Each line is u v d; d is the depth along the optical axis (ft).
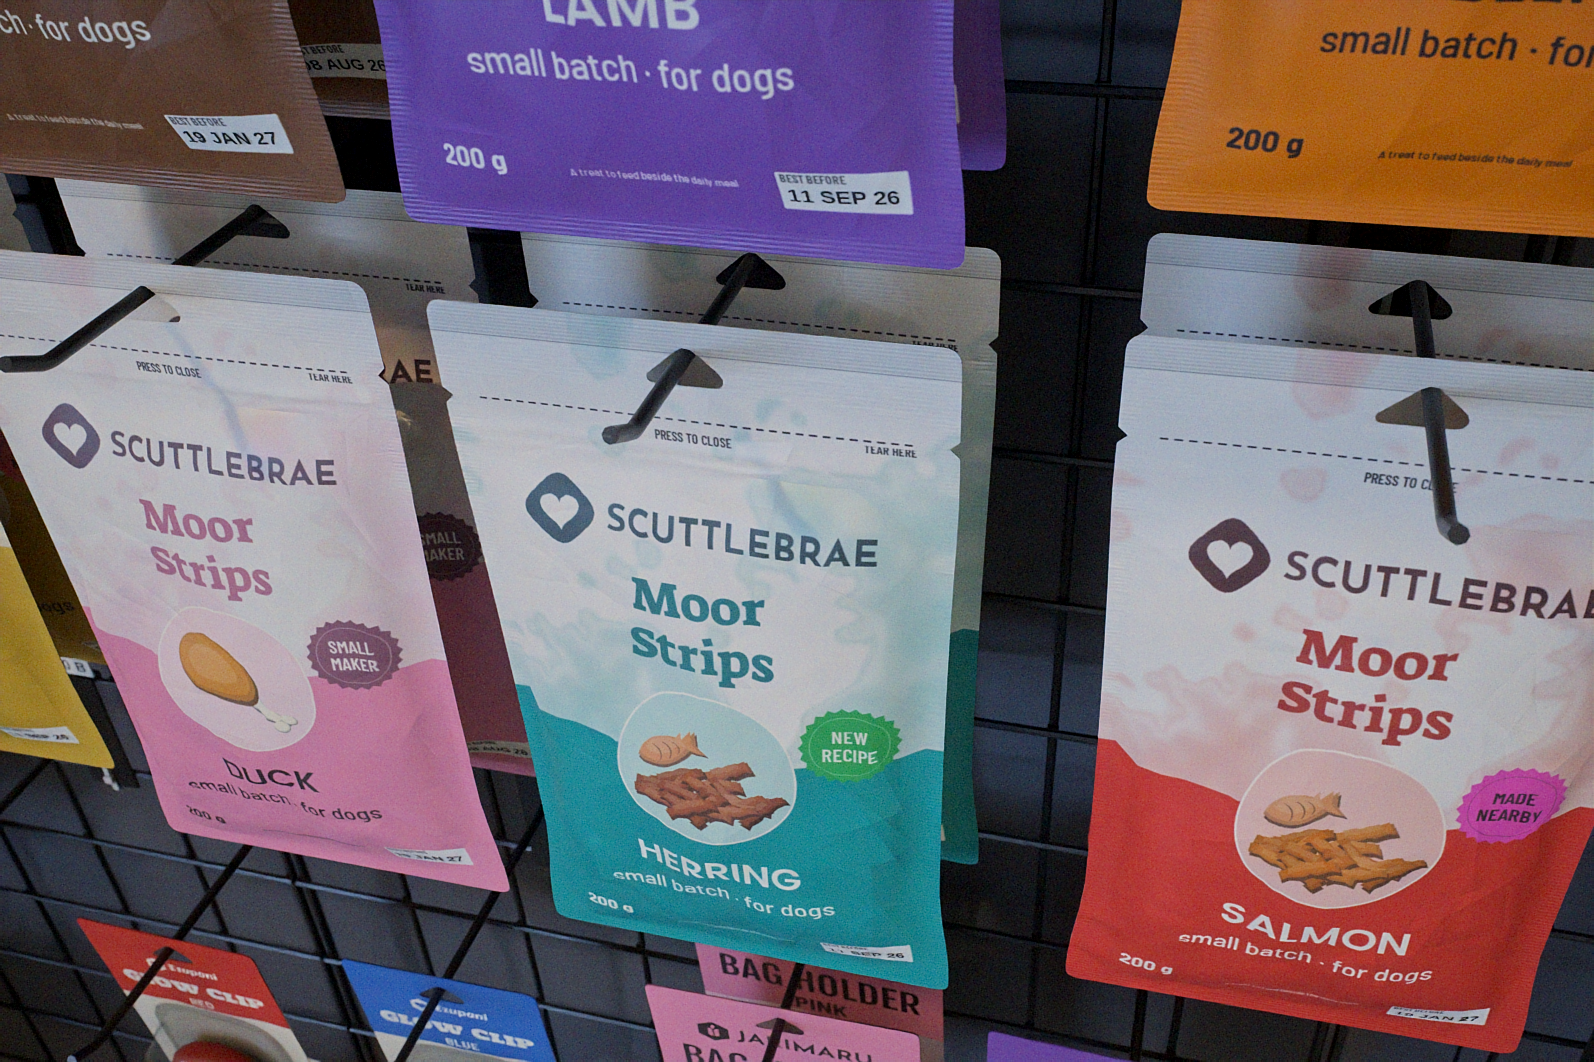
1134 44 1.840
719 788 1.684
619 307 1.684
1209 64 1.287
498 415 1.539
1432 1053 2.782
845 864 1.734
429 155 1.362
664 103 1.218
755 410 1.448
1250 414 1.381
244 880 3.511
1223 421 1.392
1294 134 1.287
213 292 1.563
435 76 1.271
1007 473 2.265
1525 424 1.320
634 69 1.207
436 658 1.813
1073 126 1.921
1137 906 1.744
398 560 1.719
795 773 1.646
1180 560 1.472
